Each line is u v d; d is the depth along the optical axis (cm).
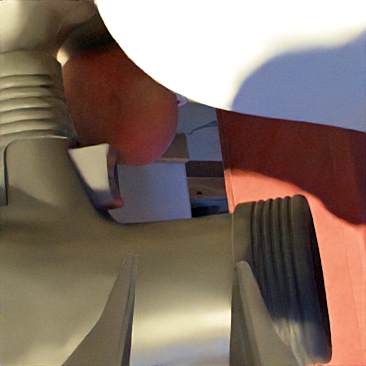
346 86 24.0
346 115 24.2
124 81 46.5
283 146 44.4
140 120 46.7
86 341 17.6
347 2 23.3
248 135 47.0
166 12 22.0
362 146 41.0
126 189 72.2
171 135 49.0
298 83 23.8
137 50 22.1
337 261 41.0
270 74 23.5
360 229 39.8
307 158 42.8
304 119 24.2
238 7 22.6
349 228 40.3
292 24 23.3
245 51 23.1
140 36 22.0
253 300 19.4
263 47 23.2
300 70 23.8
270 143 45.3
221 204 133.7
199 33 22.5
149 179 74.0
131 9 21.6
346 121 24.2
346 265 40.5
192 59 22.7
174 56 22.5
